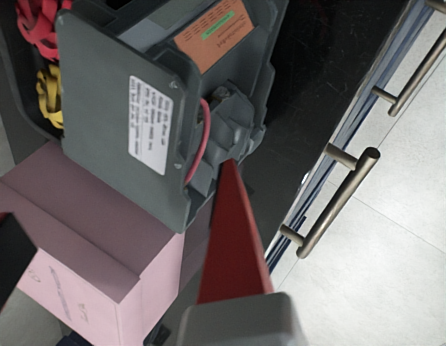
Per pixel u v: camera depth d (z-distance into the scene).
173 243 0.435
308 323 2.352
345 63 0.238
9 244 0.163
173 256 0.458
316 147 0.285
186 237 0.456
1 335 0.877
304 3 0.230
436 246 1.552
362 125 1.407
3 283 0.157
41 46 0.323
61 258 0.396
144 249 0.414
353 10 0.218
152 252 0.413
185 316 0.091
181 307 0.581
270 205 0.347
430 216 1.486
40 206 0.428
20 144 0.537
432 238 1.539
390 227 1.612
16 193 0.429
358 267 1.847
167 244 0.421
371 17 0.216
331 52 0.238
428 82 1.212
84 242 0.407
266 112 0.289
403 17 0.222
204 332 0.086
